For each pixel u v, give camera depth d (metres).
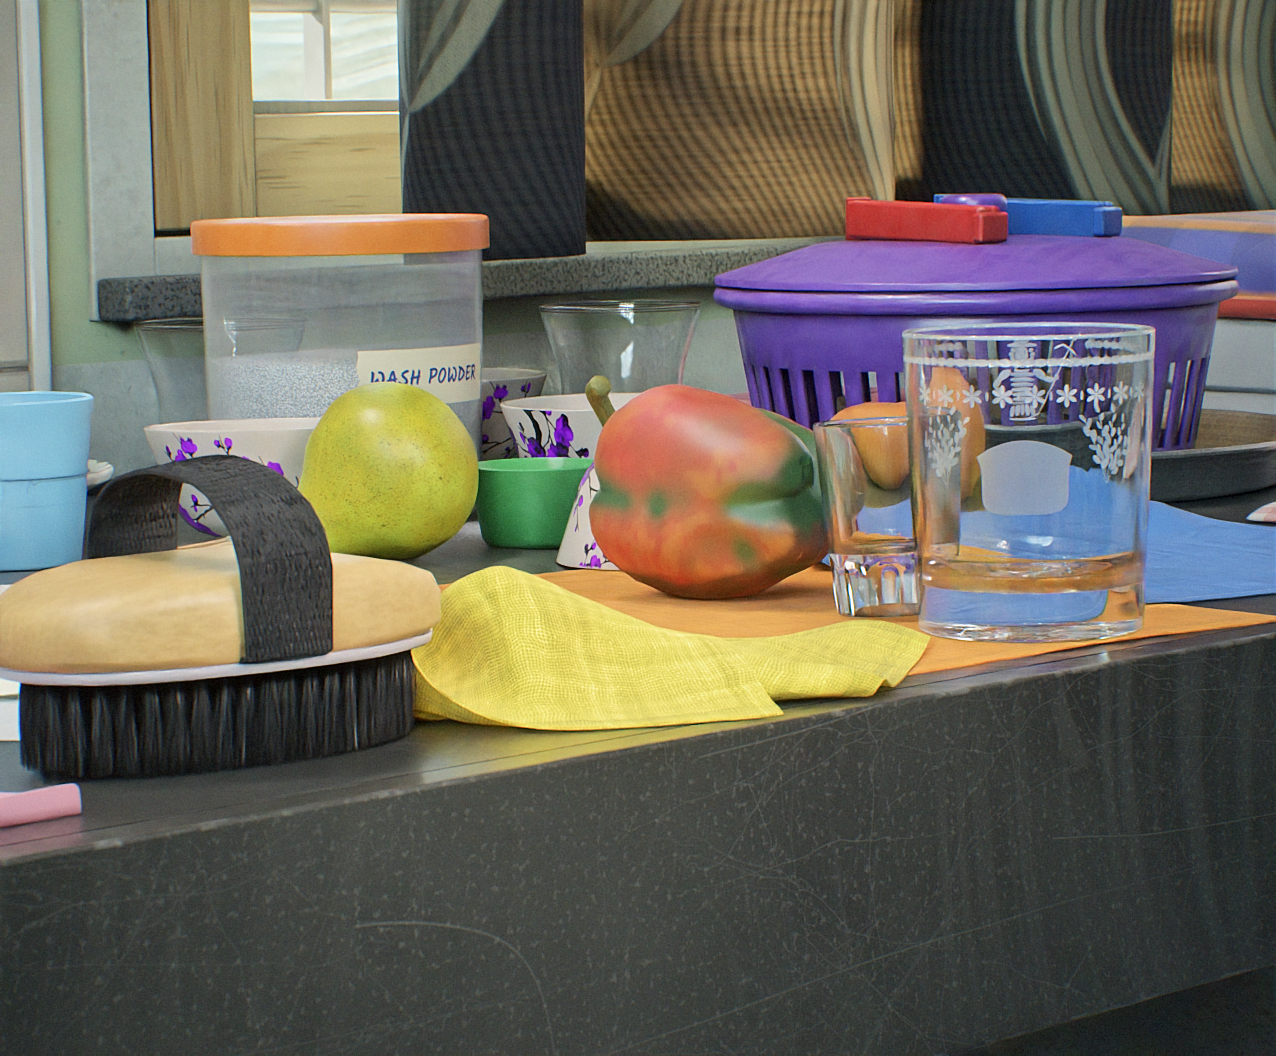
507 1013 1.010
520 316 2.016
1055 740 1.164
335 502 1.476
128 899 0.919
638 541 1.323
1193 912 1.219
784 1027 1.086
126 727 0.996
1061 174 2.132
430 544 1.489
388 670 1.049
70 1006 0.909
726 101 1.966
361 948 0.972
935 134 2.147
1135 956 1.199
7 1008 0.896
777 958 1.082
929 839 1.125
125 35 1.819
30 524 1.483
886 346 1.649
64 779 1.003
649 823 1.043
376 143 1.936
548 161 1.806
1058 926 1.171
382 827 0.975
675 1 1.962
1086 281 1.632
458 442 1.483
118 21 1.816
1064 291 1.631
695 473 1.308
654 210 1.976
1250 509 1.630
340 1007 0.968
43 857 0.901
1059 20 2.123
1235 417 1.846
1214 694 1.219
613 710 1.085
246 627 0.996
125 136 1.823
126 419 1.839
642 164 1.975
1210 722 1.219
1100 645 1.219
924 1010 1.129
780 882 1.081
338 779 0.995
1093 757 1.178
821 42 1.987
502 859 1.005
